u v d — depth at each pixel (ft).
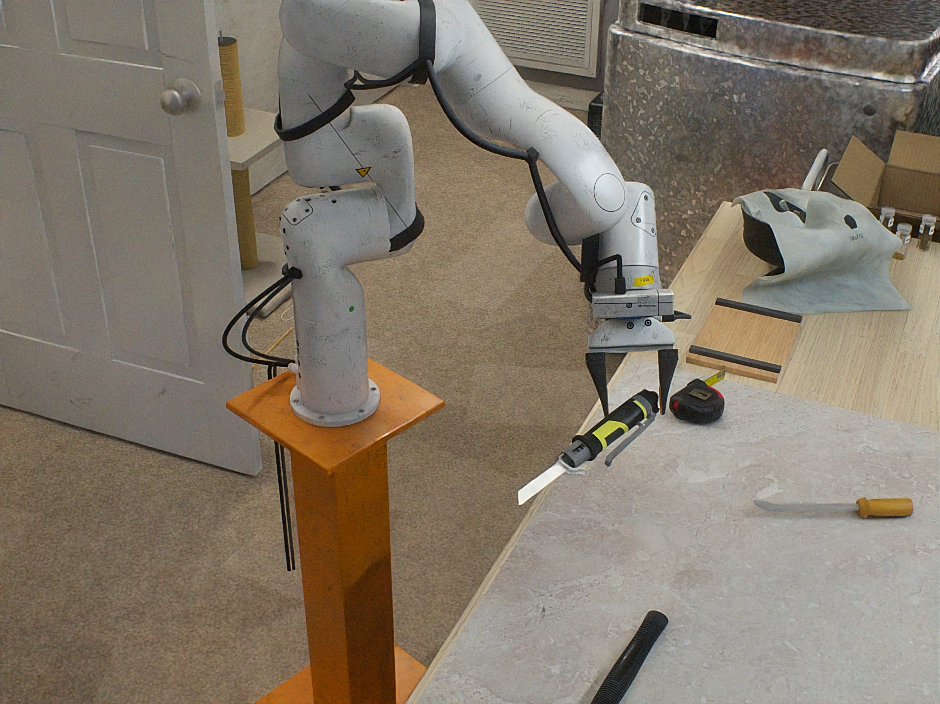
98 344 9.059
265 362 5.586
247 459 9.060
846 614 4.542
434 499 8.983
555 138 4.319
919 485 5.203
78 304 8.923
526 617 4.522
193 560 8.392
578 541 4.885
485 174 13.915
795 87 8.569
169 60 7.487
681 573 4.730
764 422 5.590
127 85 7.714
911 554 4.828
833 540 4.898
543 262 12.127
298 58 4.613
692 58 8.888
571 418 9.870
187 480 9.141
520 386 10.255
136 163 8.023
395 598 8.101
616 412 4.577
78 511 8.818
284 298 11.381
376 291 11.602
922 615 4.538
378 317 11.193
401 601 8.078
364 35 4.200
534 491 4.337
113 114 7.879
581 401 10.076
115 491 9.019
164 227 8.214
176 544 8.530
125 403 9.278
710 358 5.993
